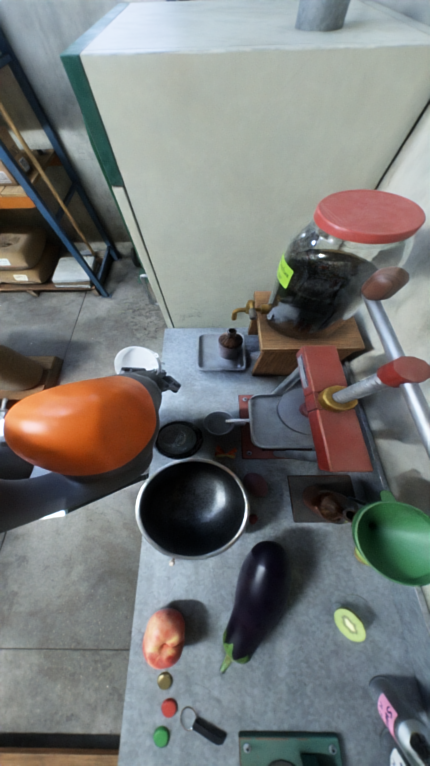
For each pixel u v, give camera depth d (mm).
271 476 656
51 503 220
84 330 1941
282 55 388
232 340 715
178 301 1039
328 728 450
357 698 466
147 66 399
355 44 383
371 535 383
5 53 1111
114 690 1019
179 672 487
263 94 431
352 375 702
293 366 709
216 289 962
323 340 583
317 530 596
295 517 600
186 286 943
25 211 1900
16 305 2084
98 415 194
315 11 416
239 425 699
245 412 732
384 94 432
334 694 469
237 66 399
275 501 628
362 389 266
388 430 566
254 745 435
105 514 1327
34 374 1529
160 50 387
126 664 1055
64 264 2020
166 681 477
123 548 1252
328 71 405
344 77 412
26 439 183
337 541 585
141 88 423
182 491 636
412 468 498
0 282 1961
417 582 317
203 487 640
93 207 1871
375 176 562
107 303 2077
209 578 556
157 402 316
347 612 501
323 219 333
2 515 189
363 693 469
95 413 194
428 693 449
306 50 384
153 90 426
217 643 505
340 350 584
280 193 599
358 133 485
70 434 184
